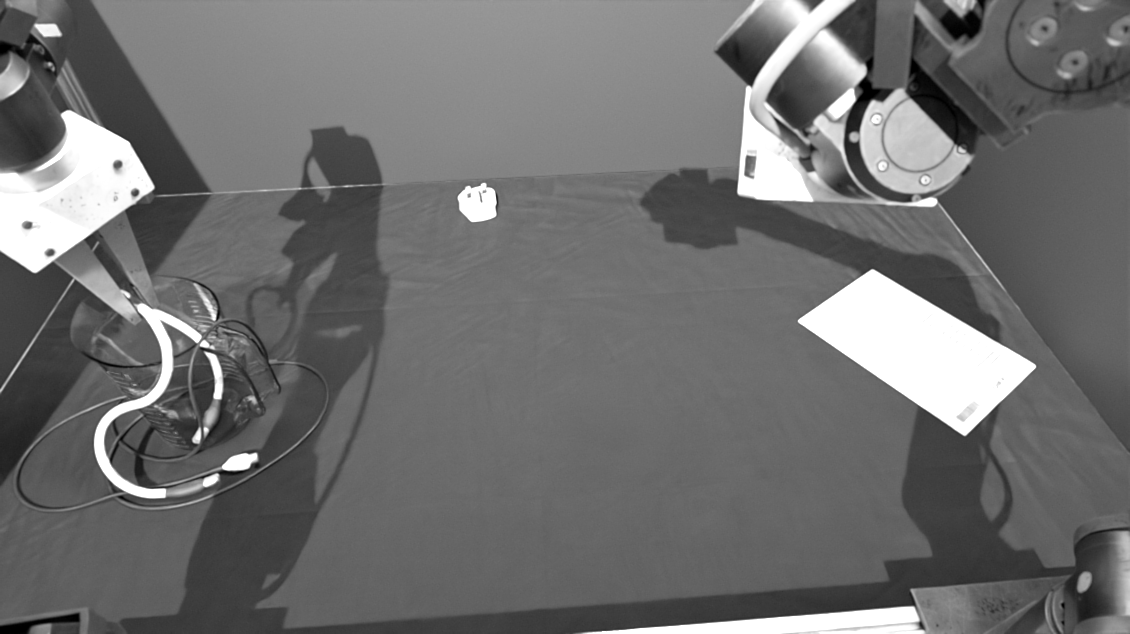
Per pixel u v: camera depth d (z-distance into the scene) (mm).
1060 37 228
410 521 636
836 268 882
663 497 651
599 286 862
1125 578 403
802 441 695
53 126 429
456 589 590
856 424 709
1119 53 223
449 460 682
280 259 905
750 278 870
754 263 890
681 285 862
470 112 955
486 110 955
